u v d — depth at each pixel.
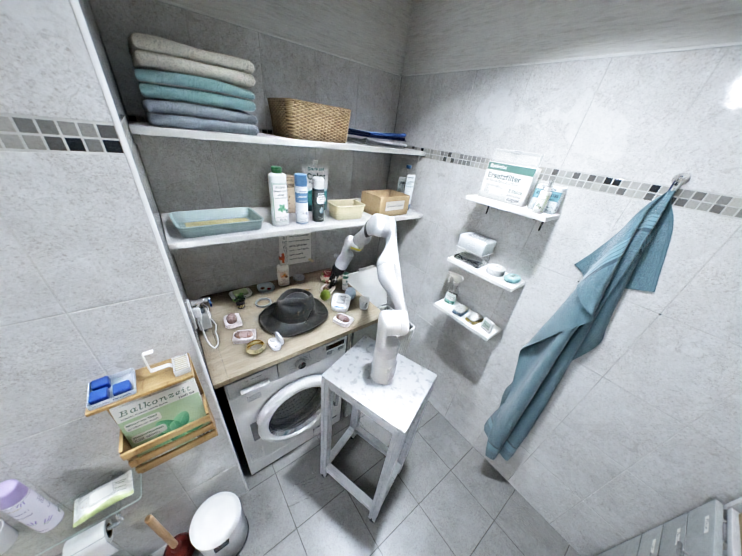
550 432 1.298
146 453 0.786
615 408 1.054
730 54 0.665
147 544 1.124
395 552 1.266
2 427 0.612
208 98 0.833
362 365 1.099
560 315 1.065
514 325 1.309
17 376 0.583
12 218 0.470
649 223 0.821
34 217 0.485
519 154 1.040
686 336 0.849
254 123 0.946
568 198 1.005
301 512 1.357
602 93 0.862
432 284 1.682
